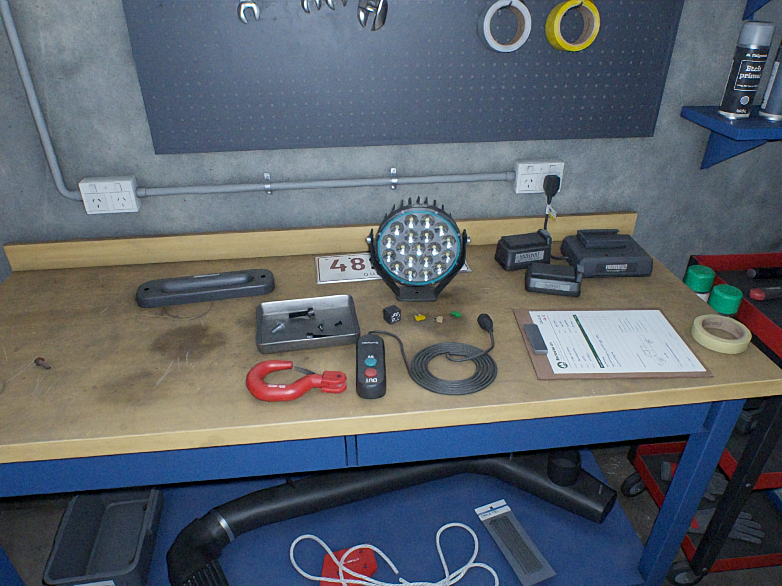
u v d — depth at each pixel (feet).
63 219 4.271
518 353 3.401
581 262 4.159
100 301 3.940
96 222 4.316
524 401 3.026
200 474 3.214
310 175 4.328
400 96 4.029
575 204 4.736
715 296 4.001
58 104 3.838
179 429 2.846
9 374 3.229
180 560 4.144
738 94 3.926
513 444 3.396
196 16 3.603
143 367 3.288
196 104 3.889
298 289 4.079
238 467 3.220
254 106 3.944
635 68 4.121
